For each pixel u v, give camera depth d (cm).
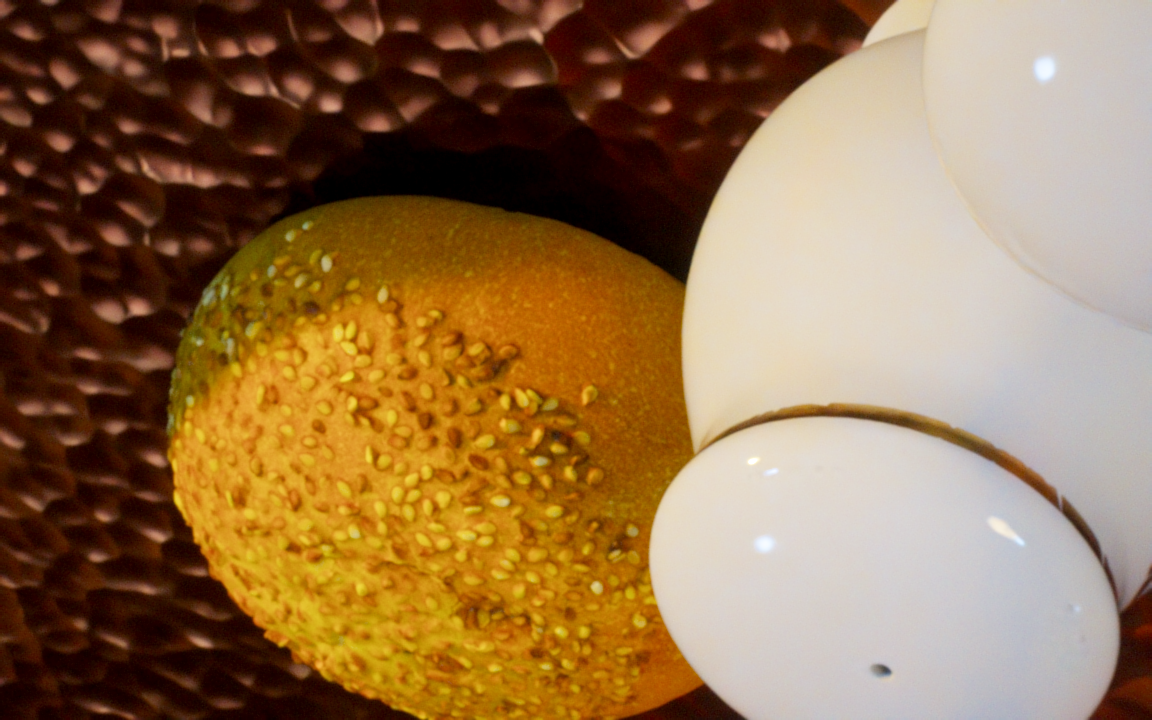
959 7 23.6
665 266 36.7
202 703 45.4
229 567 37.8
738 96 34.6
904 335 28.1
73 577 44.4
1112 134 23.3
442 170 36.8
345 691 44.1
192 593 43.8
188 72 37.1
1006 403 27.8
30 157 38.9
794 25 33.7
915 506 27.1
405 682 37.5
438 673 37.1
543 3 34.6
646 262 35.8
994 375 27.9
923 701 28.2
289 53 36.4
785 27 33.7
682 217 36.1
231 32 36.4
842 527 27.3
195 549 43.1
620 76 35.0
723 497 27.9
